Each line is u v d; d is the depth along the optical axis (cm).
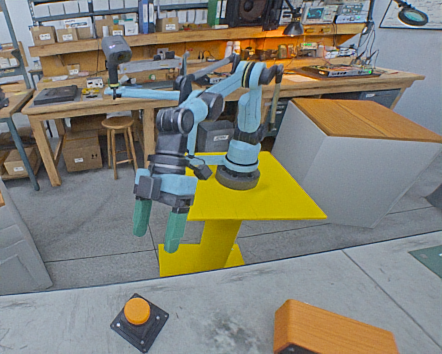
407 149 117.1
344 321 32.2
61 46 208.7
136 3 232.0
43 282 136.6
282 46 232.1
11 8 360.6
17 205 214.1
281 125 196.0
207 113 38.9
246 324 40.7
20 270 121.2
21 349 40.4
